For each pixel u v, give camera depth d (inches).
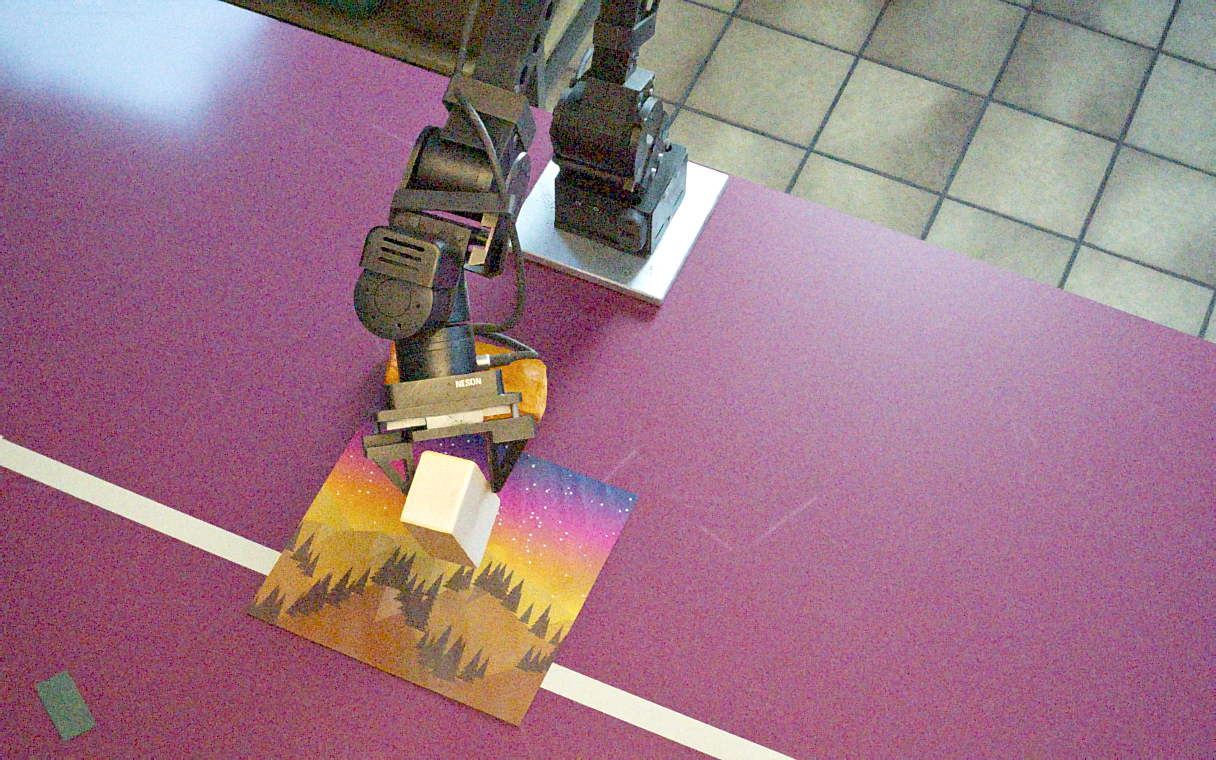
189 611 74.86
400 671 73.63
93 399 79.60
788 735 72.56
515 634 74.44
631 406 79.66
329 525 76.71
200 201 84.70
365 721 72.67
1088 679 73.77
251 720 72.64
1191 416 79.67
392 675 73.62
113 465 78.05
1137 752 72.29
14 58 88.78
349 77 88.27
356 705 72.99
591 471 78.13
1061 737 72.58
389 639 74.28
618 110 76.66
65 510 77.00
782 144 129.17
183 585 75.41
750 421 79.36
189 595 75.20
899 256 83.54
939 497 77.67
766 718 72.89
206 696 73.10
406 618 74.73
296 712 72.82
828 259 83.42
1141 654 74.30
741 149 128.92
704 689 73.46
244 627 74.55
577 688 73.43
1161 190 127.63
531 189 85.15
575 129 77.32
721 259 83.37
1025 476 78.19
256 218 84.26
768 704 73.18
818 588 75.62
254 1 129.08
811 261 83.36
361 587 75.37
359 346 81.00
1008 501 77.61
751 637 74.55
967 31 134.36
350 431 78.95
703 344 81.20
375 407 79.44
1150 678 73.81
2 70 88.42
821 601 75.34
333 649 74.06
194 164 85.72
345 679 73.52
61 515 76.89
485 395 63.30
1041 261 124.63
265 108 87.34
